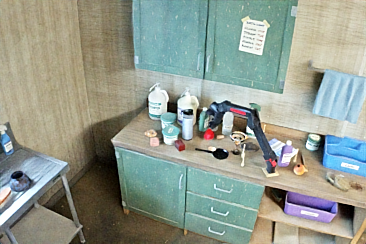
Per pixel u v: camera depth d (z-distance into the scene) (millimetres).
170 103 2609
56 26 2331
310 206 2145
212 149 2131
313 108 2150
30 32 2080
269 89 1885
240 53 1852
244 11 1713
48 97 2445
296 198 2157
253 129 1924
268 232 2428
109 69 2712
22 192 1710
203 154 2122
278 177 1909
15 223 2289
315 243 2298
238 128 2443
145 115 2594
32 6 2026
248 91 2297
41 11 2127
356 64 1869
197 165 2044
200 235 2535
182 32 1932
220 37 1851
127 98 2793
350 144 2101
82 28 2607
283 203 2206
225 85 2349
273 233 2417
